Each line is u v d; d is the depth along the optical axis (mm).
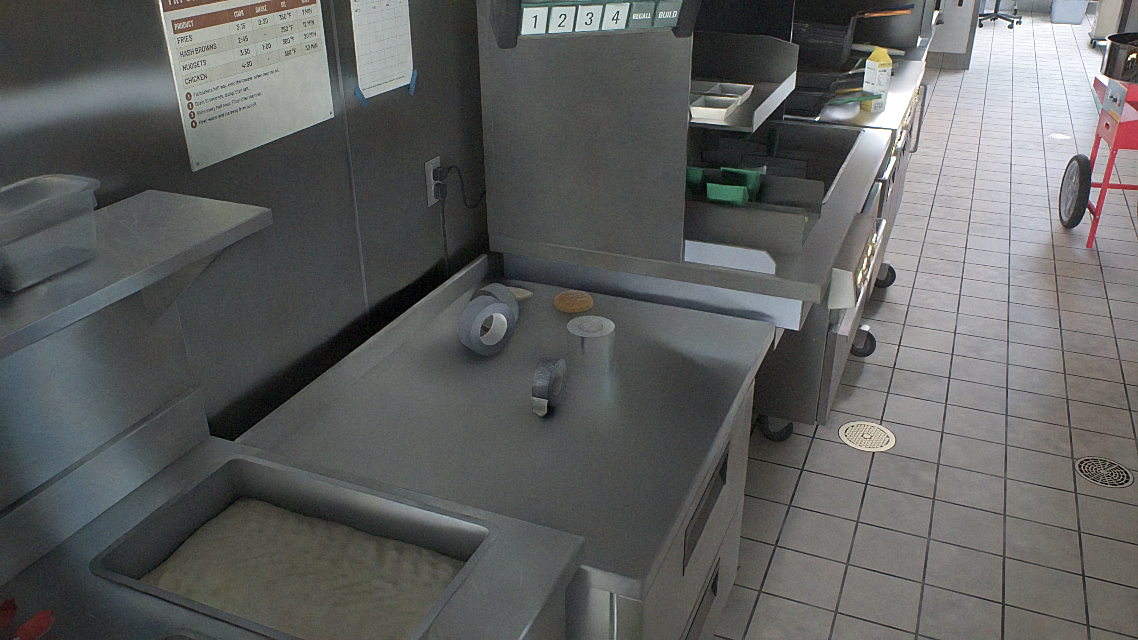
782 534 2801
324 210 1953
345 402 1969
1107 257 4684
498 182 2477
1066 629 2450
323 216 1953
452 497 1674
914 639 2424
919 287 4380
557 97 2308
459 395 1990
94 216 1371
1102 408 3418
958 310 4159
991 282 4426
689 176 2648
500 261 2775
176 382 1602
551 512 1634
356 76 1976
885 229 4067
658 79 2187
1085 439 3239
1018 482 3022
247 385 1823
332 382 1967
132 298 1483
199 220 1352
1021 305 4198
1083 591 2576
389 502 1502
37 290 1137
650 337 2222
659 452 1795
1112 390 3531
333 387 1973
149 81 1482
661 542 1560
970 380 3607
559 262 2519
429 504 1496
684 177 2263
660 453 1792
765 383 3062
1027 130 6822
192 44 1544
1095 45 9568
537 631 1288
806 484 3022
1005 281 4433
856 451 3185
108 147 1432
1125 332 3955
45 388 1364
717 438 1842
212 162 1630
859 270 2414
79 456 1441
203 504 1559
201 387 1707
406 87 2157
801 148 3598
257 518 1574
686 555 1782
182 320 1635
